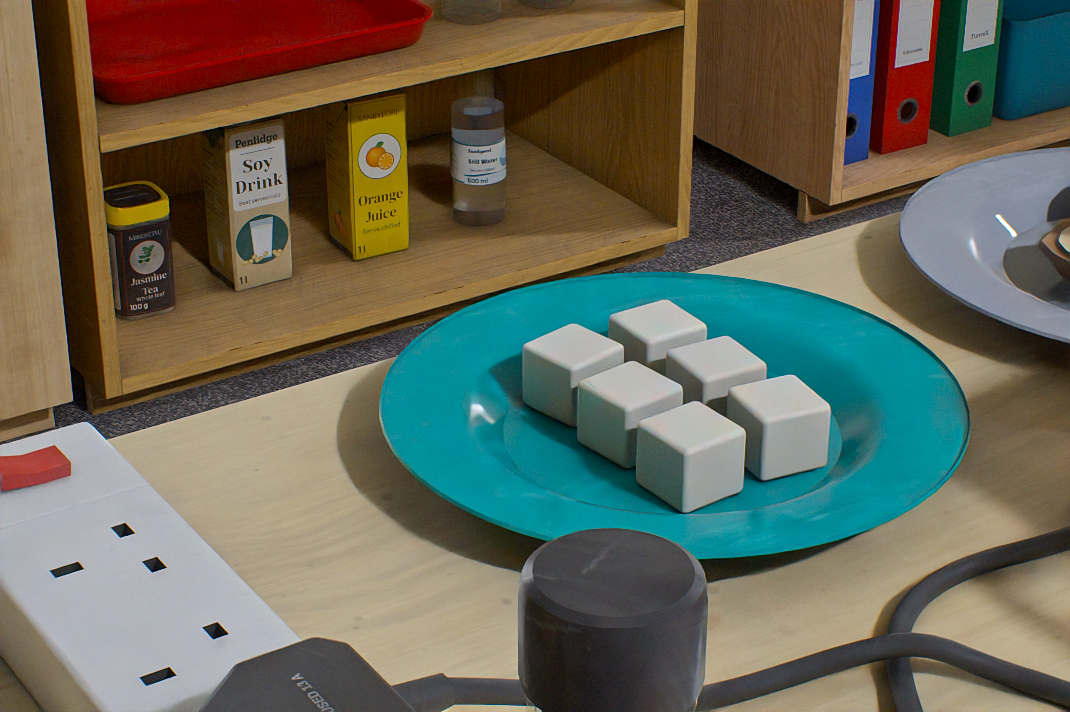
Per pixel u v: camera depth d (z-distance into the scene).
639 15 2.459
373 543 0.703
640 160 2.628
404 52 2.349
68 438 0.702
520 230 2.588
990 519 0.717
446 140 2.839
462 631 0.660
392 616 0.667
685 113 2.536
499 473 0.711
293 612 0.669
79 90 2.103
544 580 0.340
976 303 0.821
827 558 0.696
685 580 0.340
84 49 2.089
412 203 2.658
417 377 0.768
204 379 2.366
